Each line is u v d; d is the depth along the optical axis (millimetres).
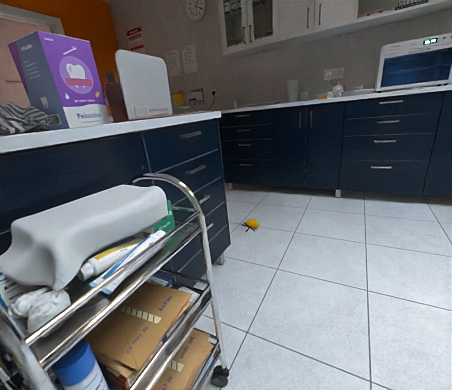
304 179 2242
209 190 1149
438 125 1638
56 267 360
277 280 1261
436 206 1849
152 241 467
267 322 1024
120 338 488
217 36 2675
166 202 551
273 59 2488
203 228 581
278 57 2458
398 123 1740
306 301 1109
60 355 297
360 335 925
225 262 1458
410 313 992
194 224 594
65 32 2784
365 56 2119
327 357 860
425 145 1712
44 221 438
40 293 377
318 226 1750
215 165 1177
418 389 739
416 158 1765
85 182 609
